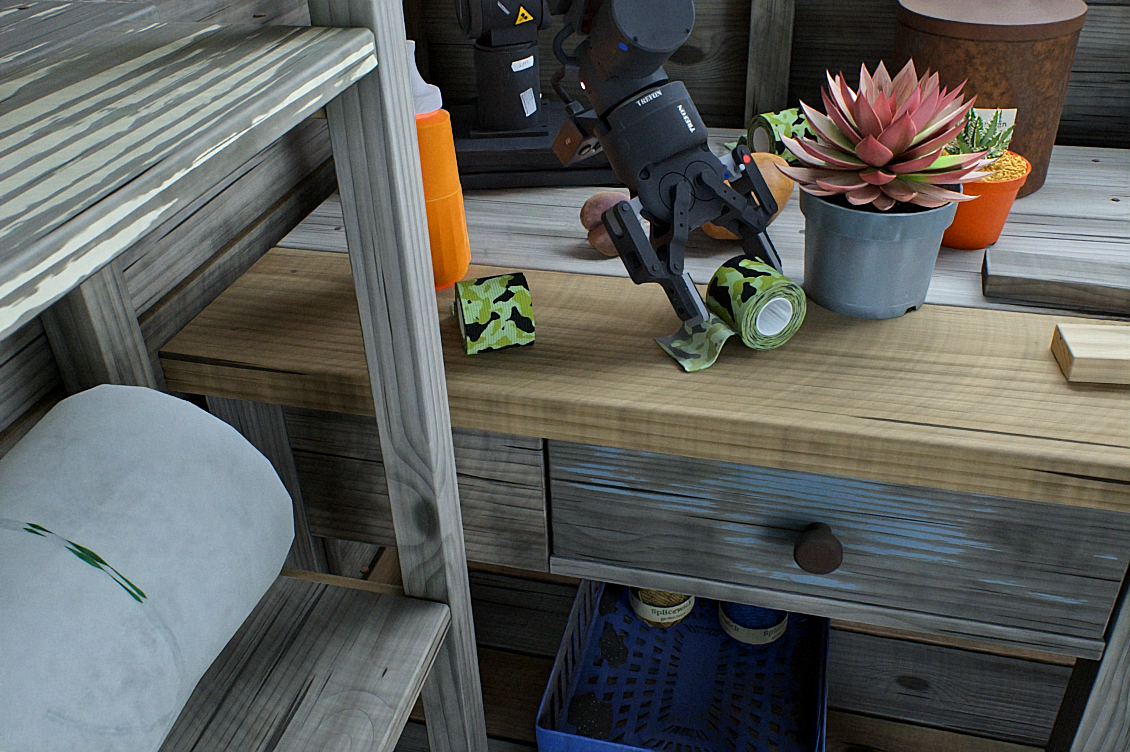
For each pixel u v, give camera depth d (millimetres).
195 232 897
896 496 705
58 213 302
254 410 822
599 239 873
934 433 652
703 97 1192
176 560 536
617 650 1295
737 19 1130
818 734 1118
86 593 491
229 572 565
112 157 340
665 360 738
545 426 717
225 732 596
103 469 545
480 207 984
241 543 576
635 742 1179
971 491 656
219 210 929
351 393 747
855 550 739
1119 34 1042
